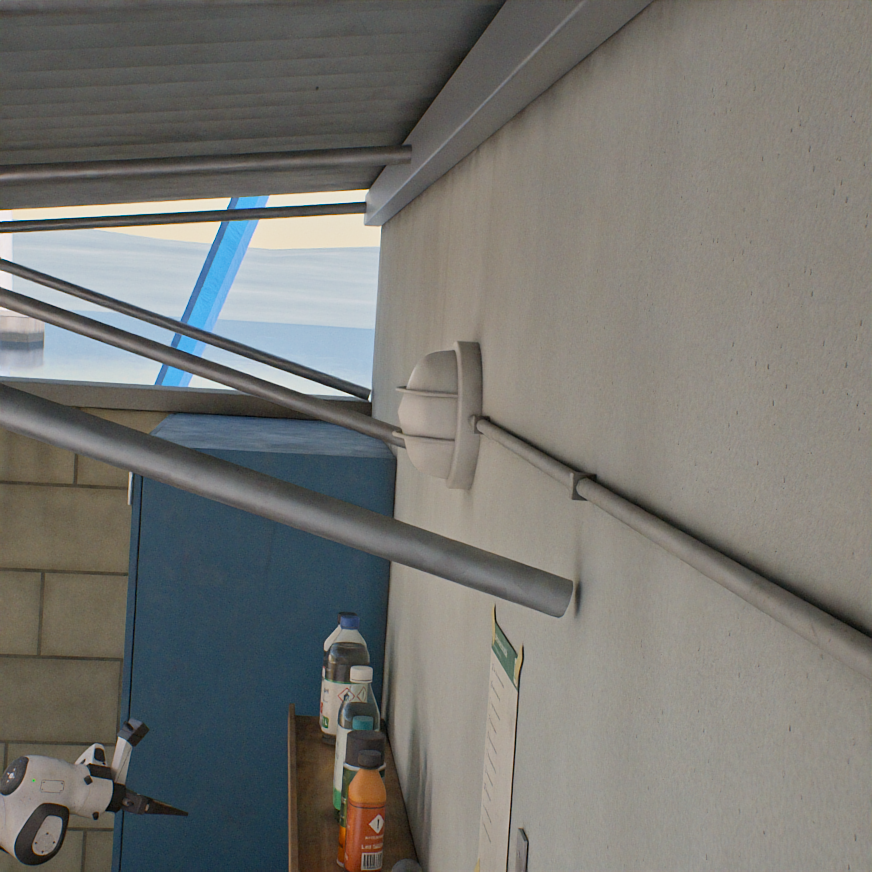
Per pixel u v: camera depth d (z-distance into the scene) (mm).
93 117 2587
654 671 1088
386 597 3499
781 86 882
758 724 857
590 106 1443
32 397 1307
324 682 3193
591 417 1353
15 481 4469
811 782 772
